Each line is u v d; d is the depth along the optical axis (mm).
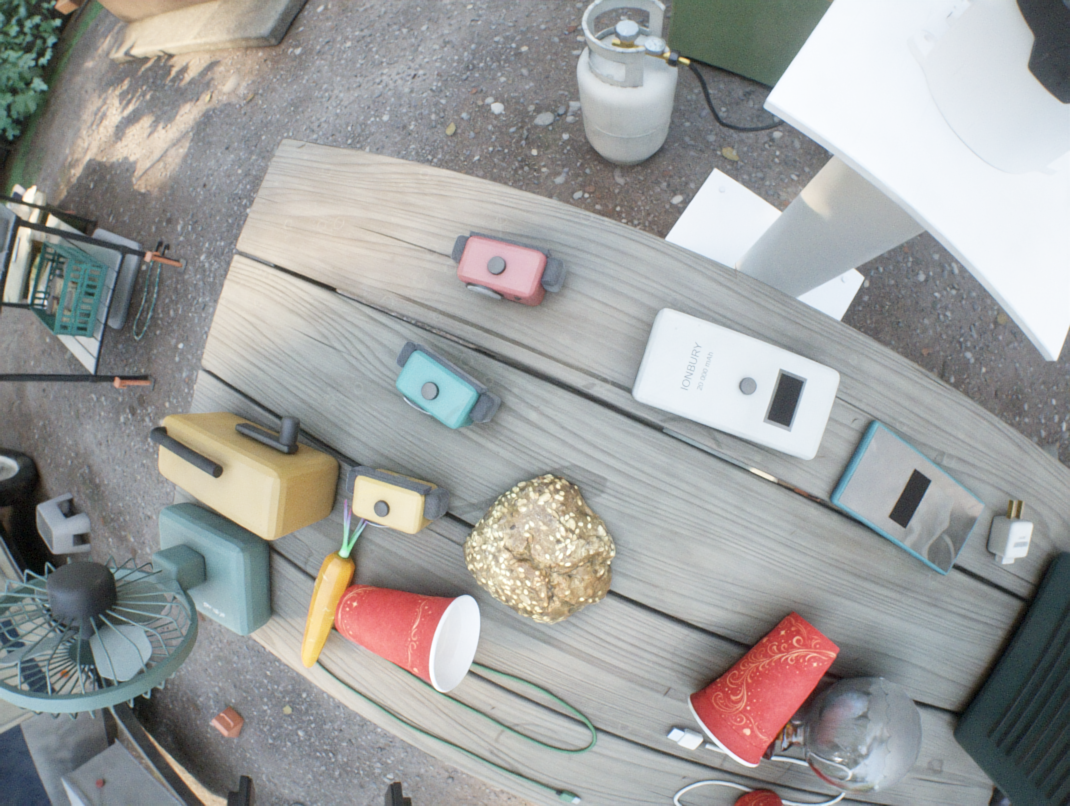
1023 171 201
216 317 388
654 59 721
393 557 354
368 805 1349
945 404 260
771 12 696
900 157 232
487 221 327
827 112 242
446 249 334
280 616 386
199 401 397
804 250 551
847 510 273
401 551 352
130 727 1205
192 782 1650
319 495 329
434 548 346
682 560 307
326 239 356
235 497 282
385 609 303
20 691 134
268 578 375
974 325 878
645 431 310
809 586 288
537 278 283
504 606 336
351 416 356
